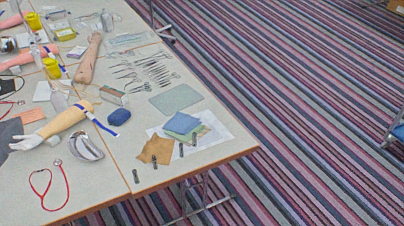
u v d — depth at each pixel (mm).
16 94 2471
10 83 2549
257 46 4122
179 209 2611
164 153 2086
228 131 2213
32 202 1859
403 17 4586
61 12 3173
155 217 2566
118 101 2342
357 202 2648
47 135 2095
